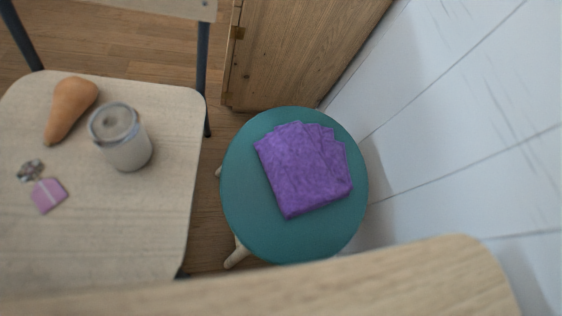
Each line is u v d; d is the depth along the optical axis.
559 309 0.253
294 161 0.507
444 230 0.418
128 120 0.350
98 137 0.321
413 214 0.491
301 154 0.526
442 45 0.501
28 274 0.300
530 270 0.288
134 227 0.377
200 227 0.728
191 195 0.436
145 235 0.376
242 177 0.487
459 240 0.271
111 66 0.939
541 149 0.307
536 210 0.297
